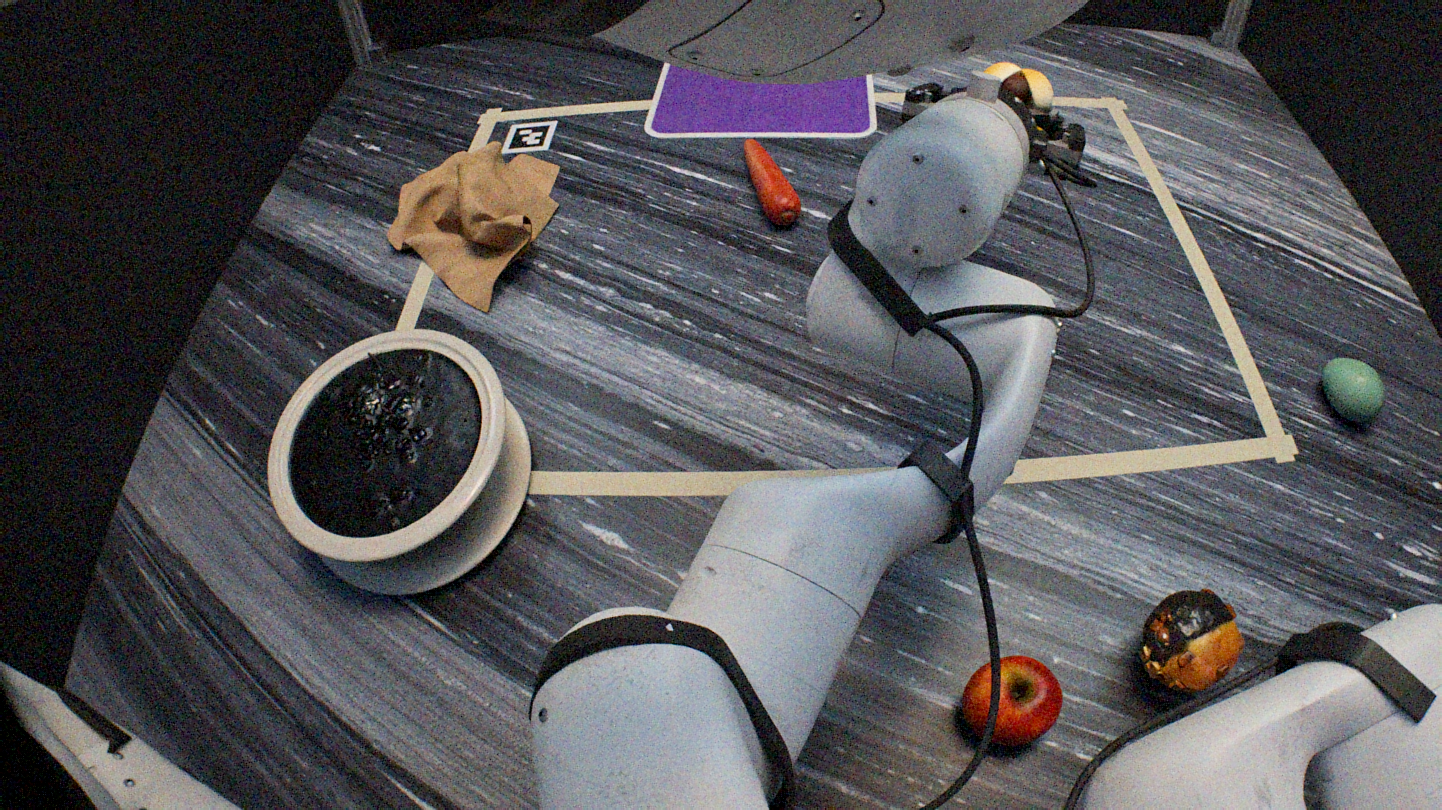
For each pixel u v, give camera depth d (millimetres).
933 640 550
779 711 304
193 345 731
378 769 456
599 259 818
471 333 749
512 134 980
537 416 683
